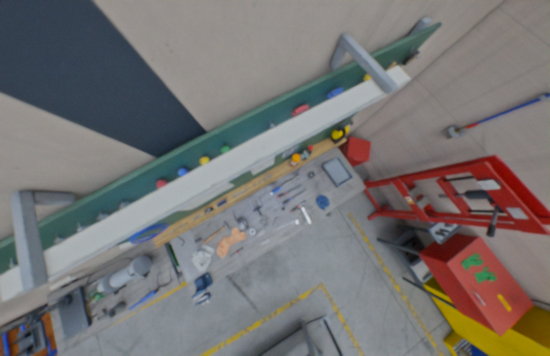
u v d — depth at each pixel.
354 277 1.999
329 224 2.167
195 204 0.977
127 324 1.880
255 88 0.397
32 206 0.288
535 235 1.015
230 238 1.306
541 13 0.653
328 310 1.910
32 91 0.181
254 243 1.301
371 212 2.200
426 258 1.405
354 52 0.365
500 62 0.815
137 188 0.437
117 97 0.241
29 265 0.249
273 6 0.243
